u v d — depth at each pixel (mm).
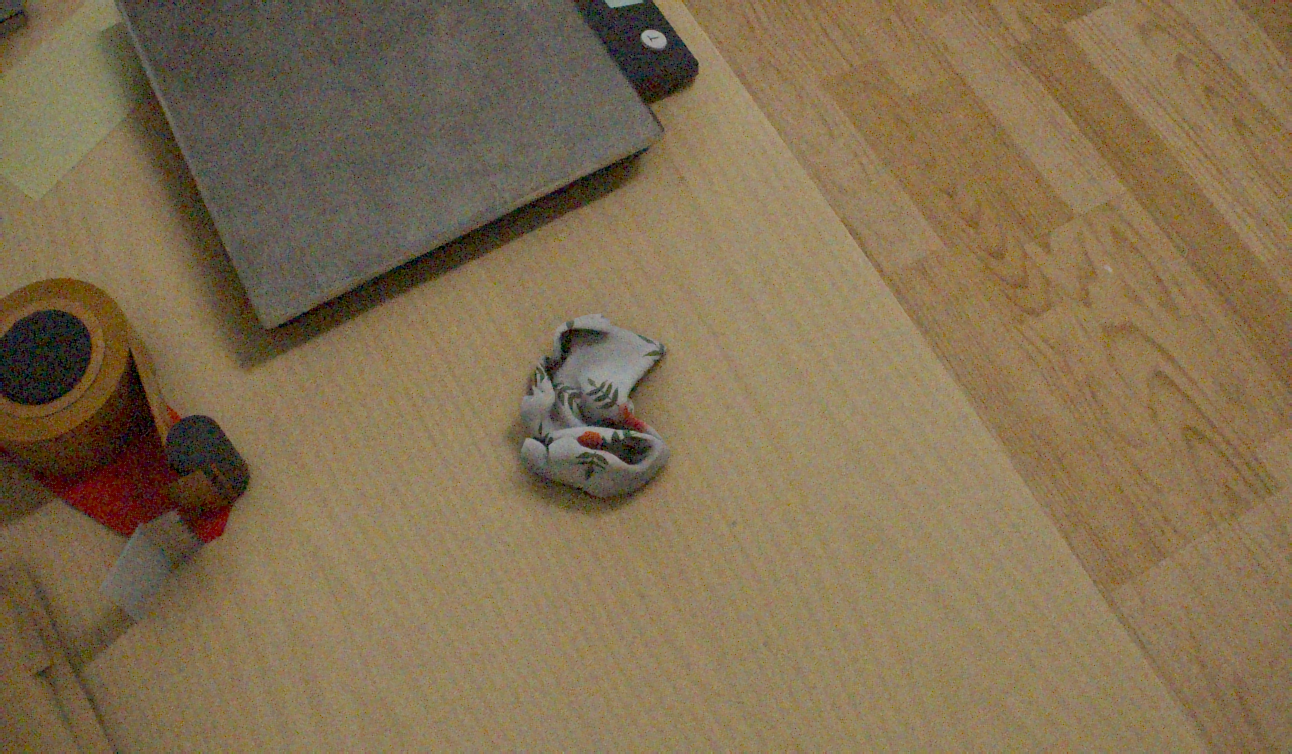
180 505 746
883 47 2057
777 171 873
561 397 786
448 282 840
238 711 722
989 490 773
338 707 723
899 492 774
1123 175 1947
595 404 774
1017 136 1979
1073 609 741
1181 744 705
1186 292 1858
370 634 741
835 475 779
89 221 866
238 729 718
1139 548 1693
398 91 865
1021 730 711
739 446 788
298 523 771
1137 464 1744
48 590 754
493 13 893
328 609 748
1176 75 2029
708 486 778
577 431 766
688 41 922
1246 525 1703
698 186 869
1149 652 1632
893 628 738
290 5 900
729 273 840
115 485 780
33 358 757
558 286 838
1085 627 736
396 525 770
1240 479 1732
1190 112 1997
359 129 852
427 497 777
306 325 829
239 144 849
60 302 776
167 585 755
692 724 717
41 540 768
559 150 842
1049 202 1927
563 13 892
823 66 2041
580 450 754
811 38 2066
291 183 835
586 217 860
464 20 890
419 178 834
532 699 724
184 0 905
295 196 830
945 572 752
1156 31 2068
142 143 894
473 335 824
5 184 882
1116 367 1808
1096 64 2039
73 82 919
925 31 2070
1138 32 2067
